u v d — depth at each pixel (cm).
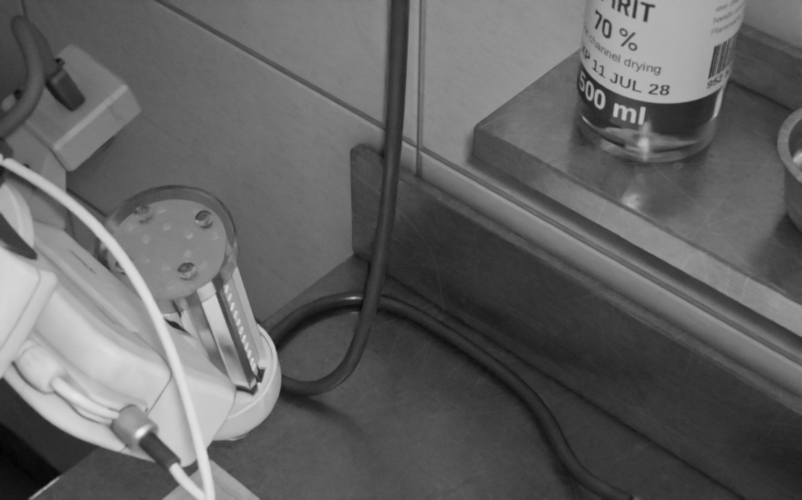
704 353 81.3
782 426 79.9
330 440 88.9
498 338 94.6
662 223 61.4
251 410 64.9
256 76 99.9
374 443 88.7
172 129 112.5
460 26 82.2
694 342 82.0
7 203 49.2
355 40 89.8
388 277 99.6
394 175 79.6
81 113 48.7
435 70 85.9
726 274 60.1
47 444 180.0
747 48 67.3
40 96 44.7
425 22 84.1
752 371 80.4
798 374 78.7
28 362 43.5
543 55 78.7
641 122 62.5
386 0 85.5
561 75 69.2
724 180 63.6
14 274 40.6
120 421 44.3
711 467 86.4
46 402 45.2
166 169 116.9
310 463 87.5
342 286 98.9
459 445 88.7
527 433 89.5
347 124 95.5
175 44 105.1
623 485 86.6
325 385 89.7
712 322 81.2
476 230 89.6
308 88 96.3
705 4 58.1
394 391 91.9
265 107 101.3
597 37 61.4
